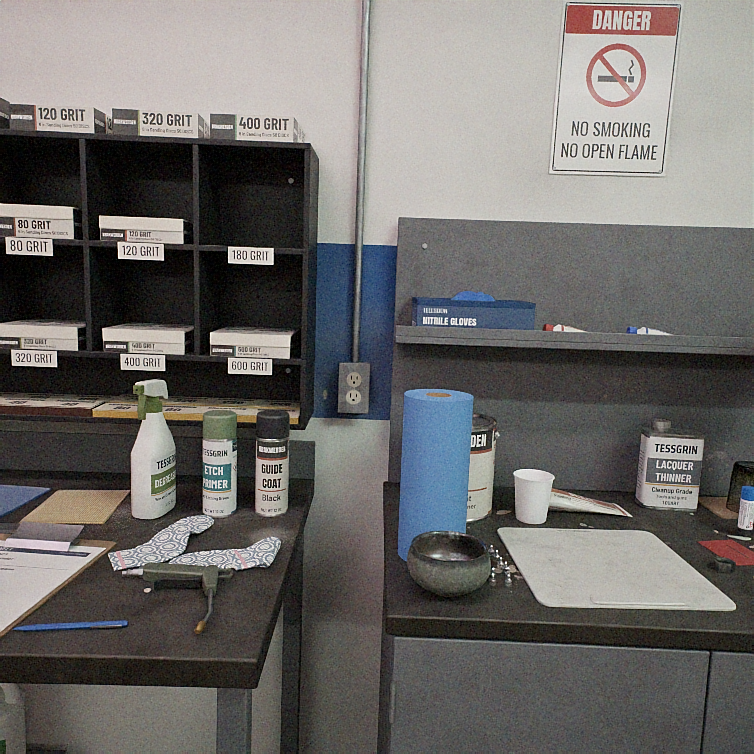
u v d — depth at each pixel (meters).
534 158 1.477
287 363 1.363
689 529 1.338
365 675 1.666
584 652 0.965
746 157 1.475
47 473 1.541
